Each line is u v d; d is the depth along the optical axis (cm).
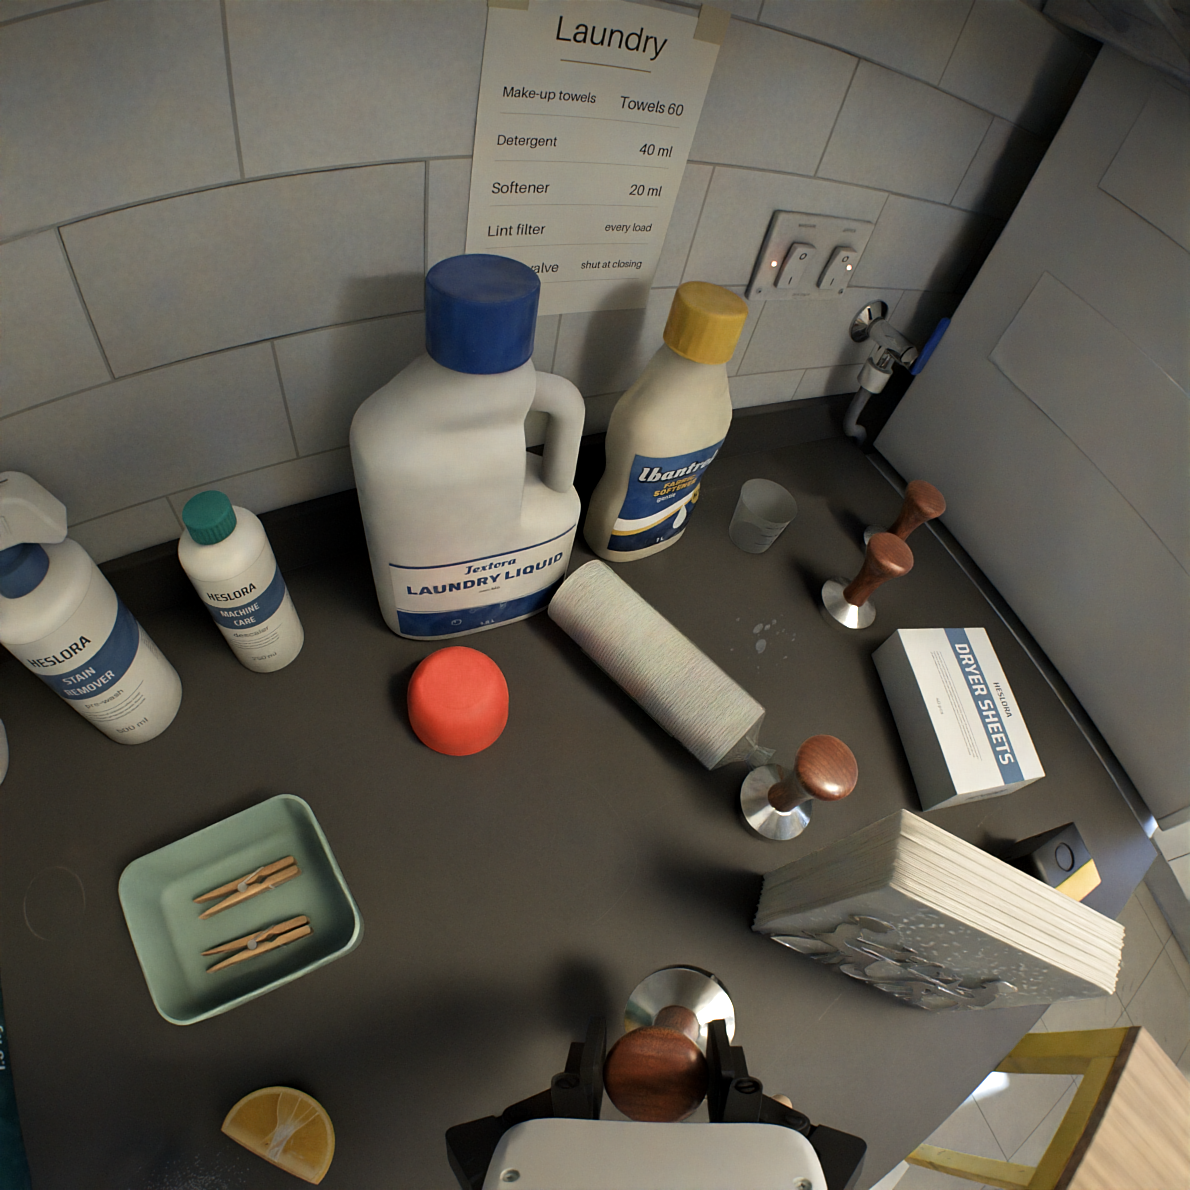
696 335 35.9
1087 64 34.9
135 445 32.7
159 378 30.3
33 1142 21.2
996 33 30.8
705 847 40.4
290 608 40.1
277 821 34.4
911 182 42.4
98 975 28.2
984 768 42.3
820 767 35.1
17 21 12.6
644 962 35.5
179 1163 23.4
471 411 30.0
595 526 50.4
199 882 32.8
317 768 38.8
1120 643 47.0
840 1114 31.0
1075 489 47.6
